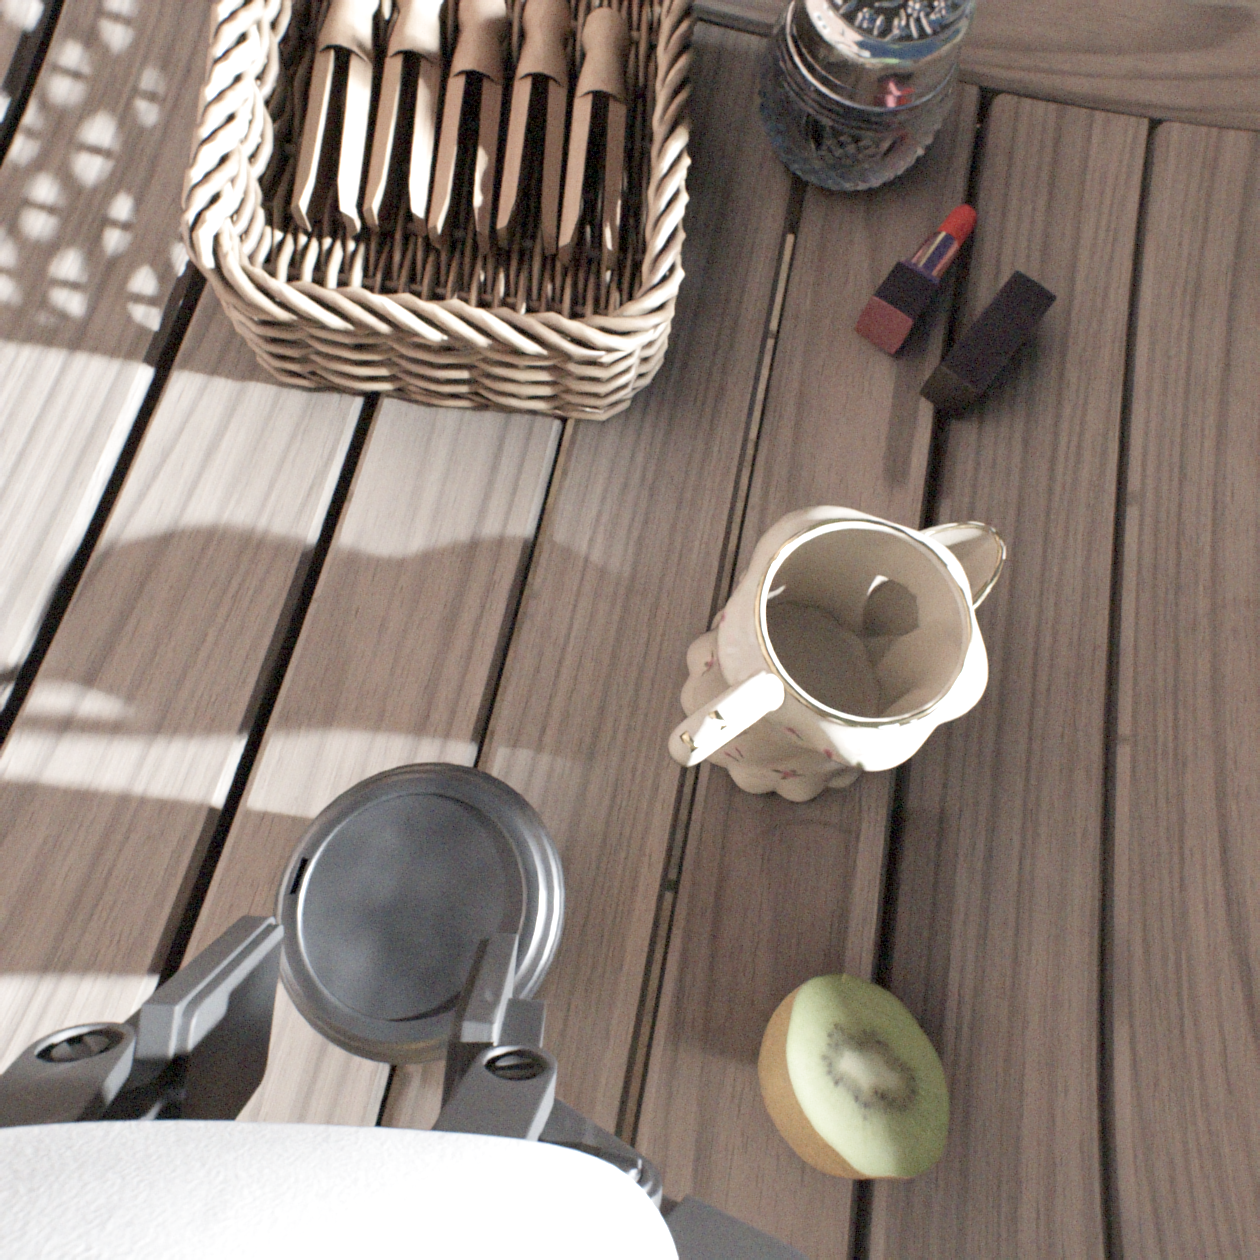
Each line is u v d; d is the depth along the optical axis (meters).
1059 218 0.418
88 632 0.320
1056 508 0.374
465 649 0.331
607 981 0.303
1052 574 0.365
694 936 0.311
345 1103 0.285
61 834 0.300
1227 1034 0.320
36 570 0.324
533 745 0.324
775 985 0.308
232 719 0.316
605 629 0.339
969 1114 0.303
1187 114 0.444
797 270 0.399
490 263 0.372
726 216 0.401
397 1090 0.939
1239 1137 0.311
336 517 0.356
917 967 0.315
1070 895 0.327
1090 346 0.399
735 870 0.319
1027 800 0.336
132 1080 0.133
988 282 0.404
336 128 0.385
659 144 0.345
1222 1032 0.320
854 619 0.317
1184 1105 0.312
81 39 0.388
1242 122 0.445
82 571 0.337
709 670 0.314
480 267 0.372
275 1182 0.092
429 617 0.333
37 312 0.352
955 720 0.343
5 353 0.346
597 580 0.345
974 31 0.446
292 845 0.305
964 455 0.377
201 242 0.308
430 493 0.348
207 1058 0.146
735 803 0.326
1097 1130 0.306
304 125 0.382
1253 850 0.340
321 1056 0.288
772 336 1.267
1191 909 0.331
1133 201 0.424
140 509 0.335
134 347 0.352
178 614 0.325
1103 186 0.425
